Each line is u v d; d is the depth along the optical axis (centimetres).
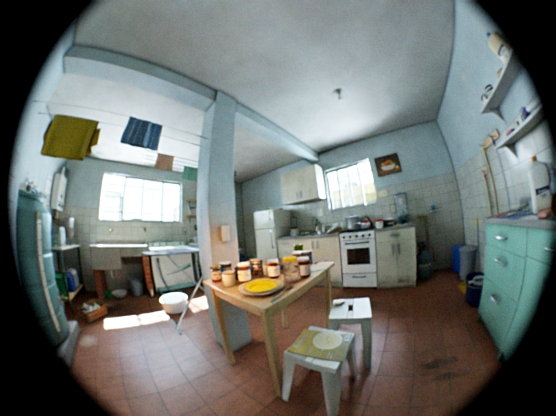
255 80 128.3
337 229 246.8
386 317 111.5
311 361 45.8
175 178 304.6
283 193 325.6
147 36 47.9
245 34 77.4
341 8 54.8
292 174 315.3
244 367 74.9
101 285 113.1
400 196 215.9
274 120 198.8
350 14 58.5
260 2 51.9
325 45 91.5
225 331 83.4
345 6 52.4
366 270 191.5
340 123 212.8
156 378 40.2
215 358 80.9
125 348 52.6
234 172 148.8
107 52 35.5
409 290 145.1
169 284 214.0
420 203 194.0
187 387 43.6
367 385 44.4
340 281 211.6
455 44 40.2
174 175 303.3
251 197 430.4
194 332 113.1
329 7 55.5
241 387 54.4
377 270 181.3
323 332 66.1
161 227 263.0
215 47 83.1
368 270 189.7
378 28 64.8
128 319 96.1
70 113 52.9
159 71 80.8
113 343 49.1
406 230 164.0
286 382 48.4
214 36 72.8
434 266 166.7
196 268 268.9
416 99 140.1
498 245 35.9
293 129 224.5
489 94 31.3
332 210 295.1
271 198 385.1
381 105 165.6
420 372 34.8
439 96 120.4
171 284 217.0
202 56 88.0
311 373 66.8
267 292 67.6
